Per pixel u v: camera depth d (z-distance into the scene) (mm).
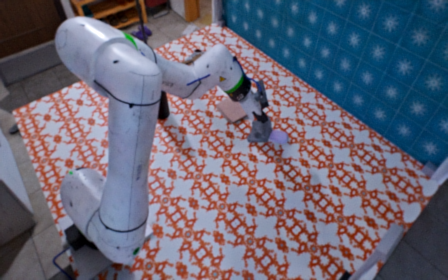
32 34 3249
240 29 1764
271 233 988
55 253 1847
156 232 987
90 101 1405
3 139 2216
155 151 1212
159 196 1075
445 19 912
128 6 3461
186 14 3707
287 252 947
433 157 1130
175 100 1416
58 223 1004
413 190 1102
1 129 2524
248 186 1107
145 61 537
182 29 3637
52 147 1220
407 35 1021
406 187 1111
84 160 1178
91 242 921
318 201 1069
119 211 657
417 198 1080
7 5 2962
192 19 3749
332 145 1242
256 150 1220
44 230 1943
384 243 652
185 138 1259
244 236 981
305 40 1397
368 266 751
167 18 3813
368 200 1073
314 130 1297
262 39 1642
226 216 1027
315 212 1040
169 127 1300
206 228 997
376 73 1175
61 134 1267
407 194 1091
